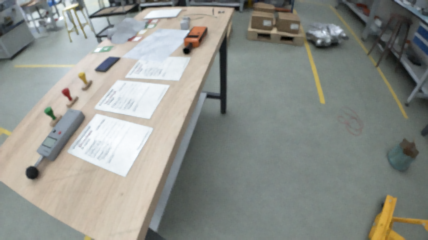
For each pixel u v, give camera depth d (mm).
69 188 396
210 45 799
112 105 581
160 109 557
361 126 1574
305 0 4324
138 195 388
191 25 966
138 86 636
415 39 1527
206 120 1729
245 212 1183
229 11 1096
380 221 928
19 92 2312
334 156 1398
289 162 1403
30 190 387
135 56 780
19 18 3198
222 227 1127
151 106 566
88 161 446
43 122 551
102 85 660
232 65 2289
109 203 375
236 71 2202
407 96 1817
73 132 510
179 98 584
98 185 403
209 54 748
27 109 2015
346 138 1501
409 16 2168
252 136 1587
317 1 4327
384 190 1148
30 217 1130
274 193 1253
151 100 584
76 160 450
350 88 1938
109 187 400
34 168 400
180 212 1204
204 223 1150
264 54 2440
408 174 1192
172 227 1138
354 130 1550
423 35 1392
